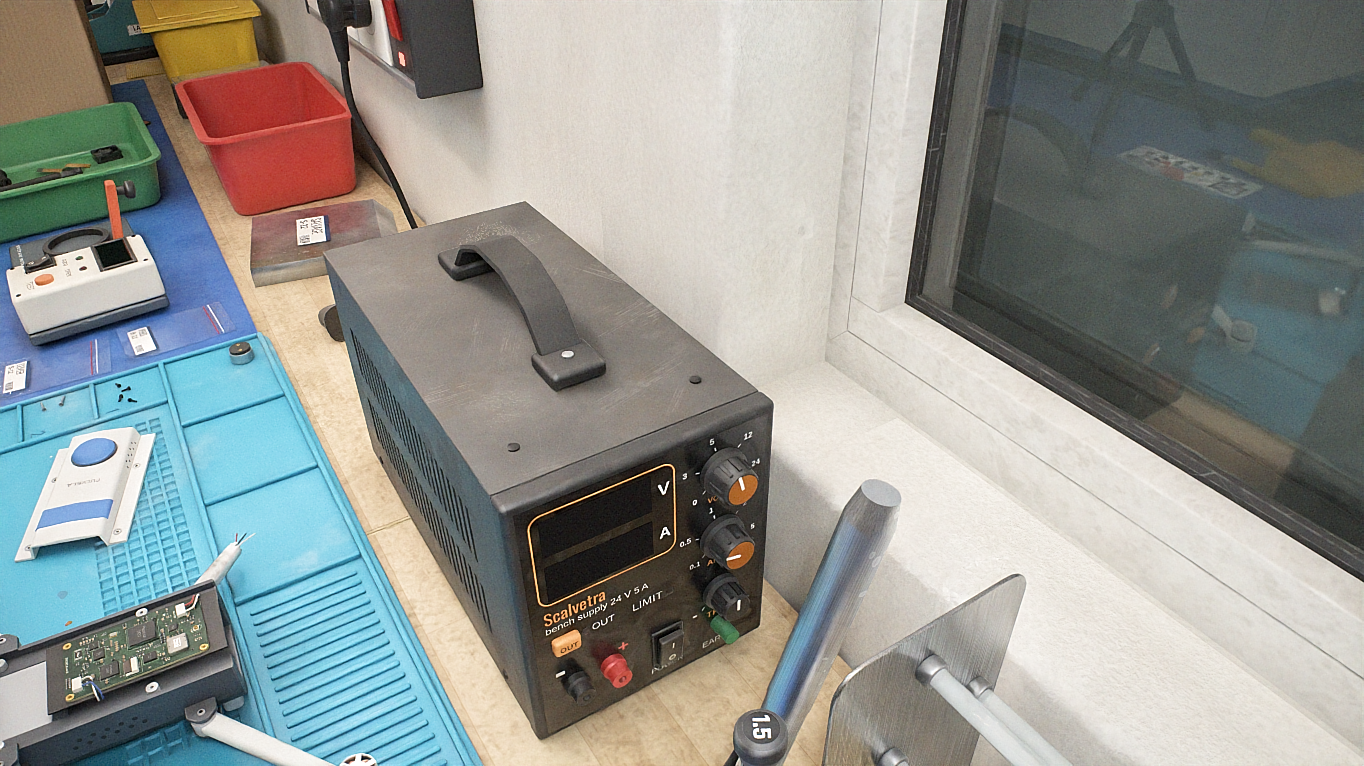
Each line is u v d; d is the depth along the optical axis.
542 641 0.398
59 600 0.509
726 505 0.422
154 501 0.581
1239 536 0.351
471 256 0.490
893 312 0.492
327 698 0.457
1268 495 0.357
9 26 1.021
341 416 0.660
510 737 0.444
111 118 1.095
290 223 0.886
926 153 0.446
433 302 0.481
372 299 0.484
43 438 0.629
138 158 1.068
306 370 0.710
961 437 0.469
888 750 0.336
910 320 0.484
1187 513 0.366
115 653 0.424
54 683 0.411
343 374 0.705
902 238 0.471
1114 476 0.392
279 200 0.951
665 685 0.469
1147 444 0.389
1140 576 0.397
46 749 0.392
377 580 0.518
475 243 0.464
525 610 0.383
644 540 0.402
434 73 0.650
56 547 0.544
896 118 0.436
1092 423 0.408
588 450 0.379
